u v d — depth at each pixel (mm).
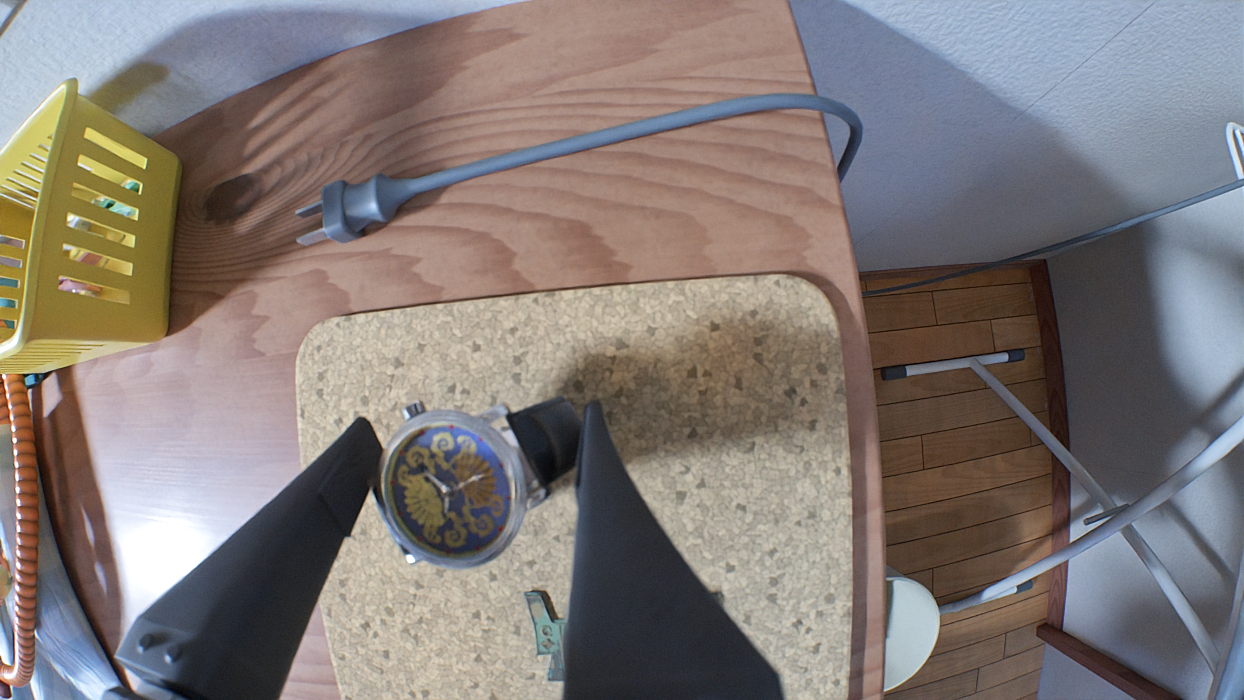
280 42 180
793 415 168
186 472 188
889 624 783
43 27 90
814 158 178
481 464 125
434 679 170
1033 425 715
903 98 297
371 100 193
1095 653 680
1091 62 219
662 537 92
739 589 166
